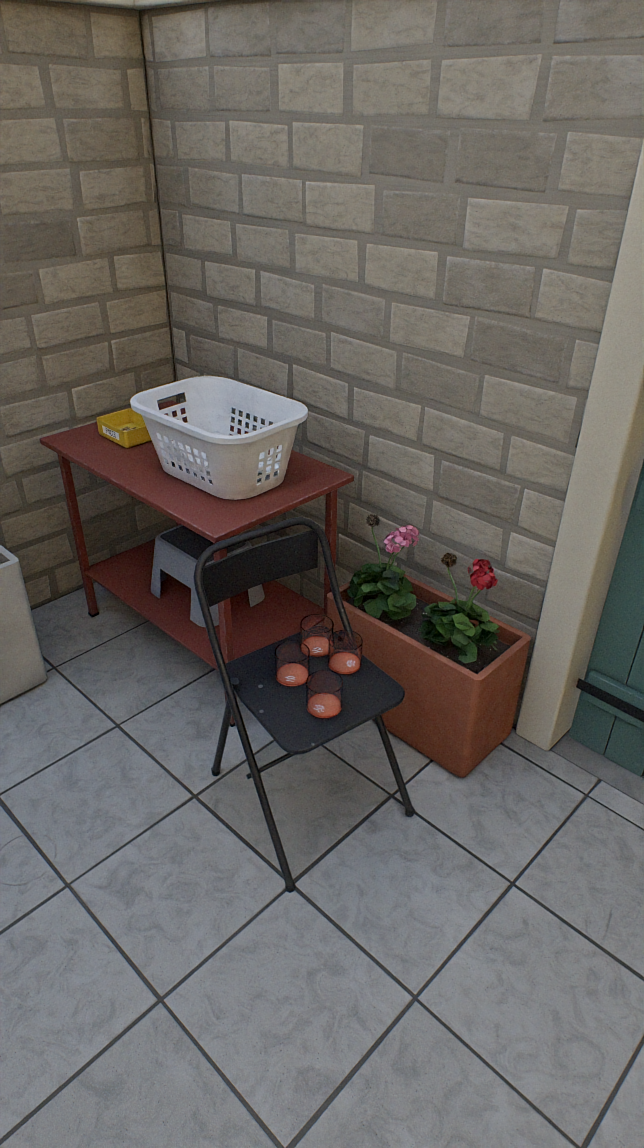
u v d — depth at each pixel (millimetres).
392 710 2281
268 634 2434
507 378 1905
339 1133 1435
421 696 2155
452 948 1752
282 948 1747
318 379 2392
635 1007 1640
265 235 2315
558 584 2011
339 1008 1632
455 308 1934
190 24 2198
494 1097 1489
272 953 1736
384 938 1771
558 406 1832
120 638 2749
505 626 2172
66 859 1946
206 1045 1566
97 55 2284
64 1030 1588
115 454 2367
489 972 1703
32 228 2346
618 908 1844
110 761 2237
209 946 1749
